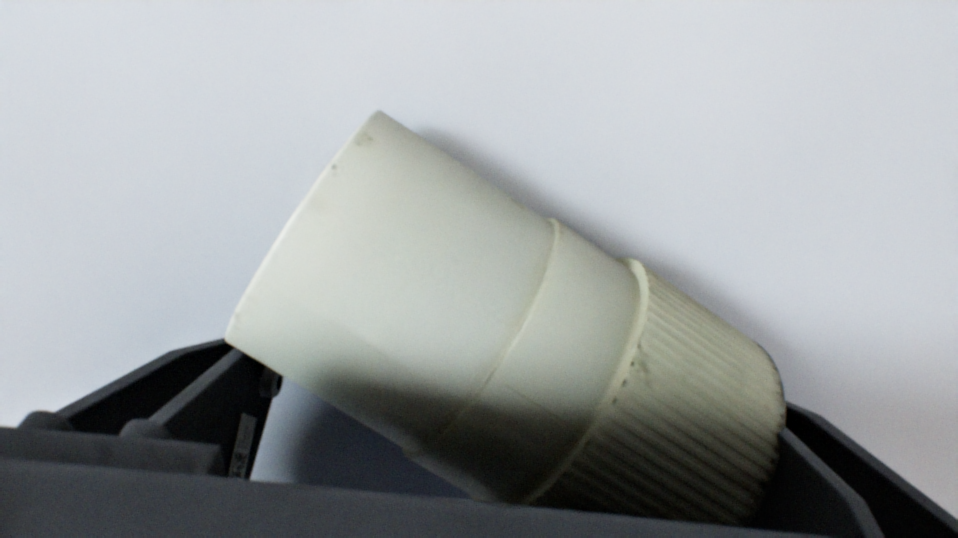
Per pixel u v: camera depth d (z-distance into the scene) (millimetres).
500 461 89
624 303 93
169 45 110
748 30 112
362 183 83
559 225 99
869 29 112
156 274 126
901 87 117
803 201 124
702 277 130
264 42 110
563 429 86
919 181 124
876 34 113
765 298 132
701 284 131
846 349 138
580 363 86
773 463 91
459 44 111
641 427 86
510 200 98
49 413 52
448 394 86
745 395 93
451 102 115
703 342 94
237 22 109
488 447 88
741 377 94
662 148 120
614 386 87
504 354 84
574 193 122
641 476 87
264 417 115
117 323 130
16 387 136
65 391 136
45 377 135
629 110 117
